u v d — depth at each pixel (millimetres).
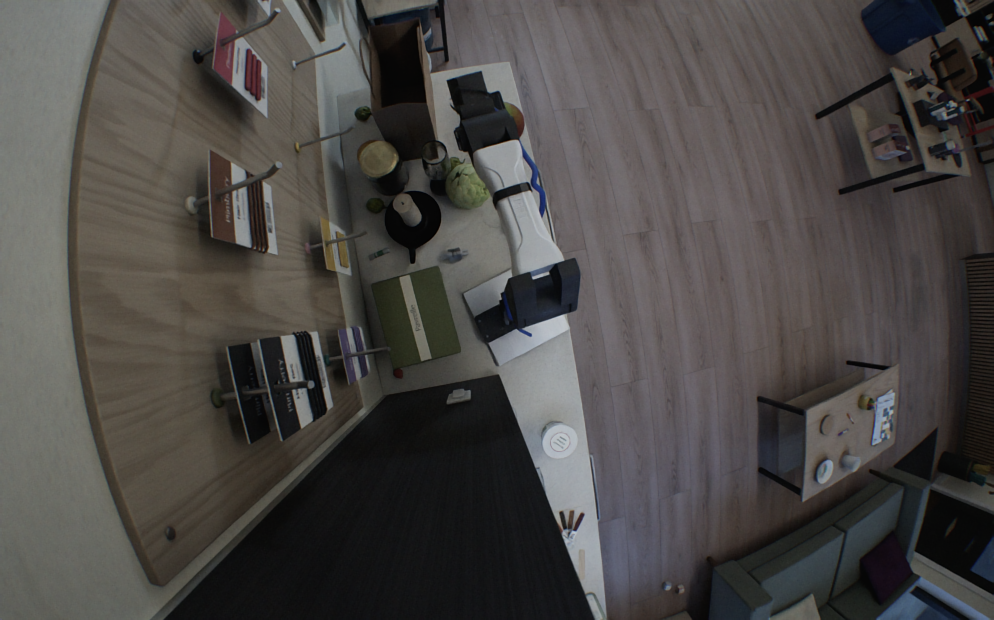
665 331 1858
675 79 1828
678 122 1834
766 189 1856
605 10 1809
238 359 310
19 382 119
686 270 1854
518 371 981
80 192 168
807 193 1863
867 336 1900
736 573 1604
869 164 1567
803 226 1867
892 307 1903
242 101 413
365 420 726
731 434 1883
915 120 1083
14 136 107
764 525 1909
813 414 1453
